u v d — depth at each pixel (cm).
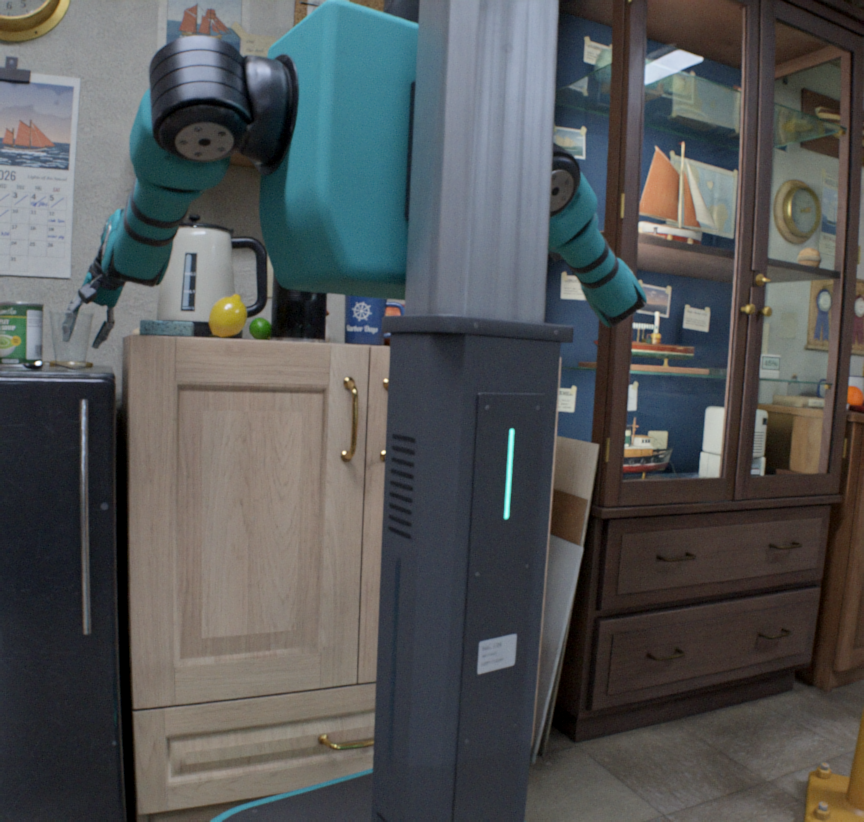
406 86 71.4
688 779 155.9
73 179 146.5
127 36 147.2
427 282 67.0
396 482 69.4
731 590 179.8
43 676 105.8
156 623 119.4
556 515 170.5
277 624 128.0
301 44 70.6
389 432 70.3
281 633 128.7
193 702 123.3
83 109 145.8
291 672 130.0
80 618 107.2
